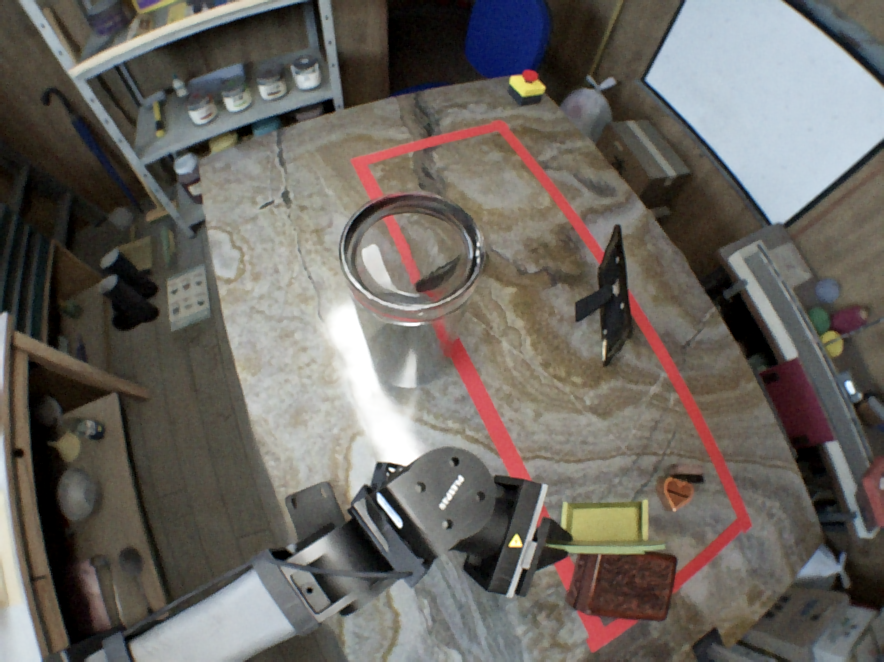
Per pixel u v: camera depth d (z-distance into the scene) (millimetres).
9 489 541
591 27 1466
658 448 584
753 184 1096
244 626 199
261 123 1443
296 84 1323
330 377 607
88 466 1079
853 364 843
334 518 517
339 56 1596
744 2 783
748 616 462
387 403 596
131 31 837
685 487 536
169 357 1460
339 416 584
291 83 1354
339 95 1361
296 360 614
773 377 857
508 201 760
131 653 165
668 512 542
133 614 904
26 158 1137
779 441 591
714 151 1201
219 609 201
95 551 967
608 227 753
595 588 439
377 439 574
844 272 862
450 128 839
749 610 467
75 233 1685
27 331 917
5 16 686
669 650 449
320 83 1338
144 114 1291
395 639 461
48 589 546
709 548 516
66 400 1218
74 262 1327
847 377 731
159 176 1721
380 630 465
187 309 1546
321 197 742
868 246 754
